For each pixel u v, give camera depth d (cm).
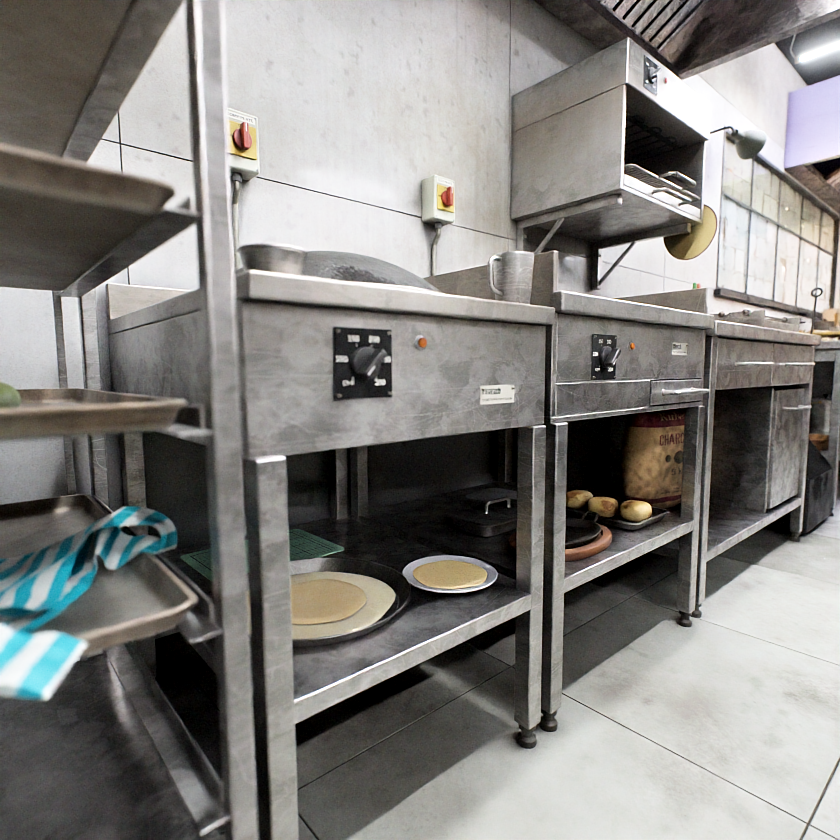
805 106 373.7
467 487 188.6
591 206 172.3
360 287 66.1
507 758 98.1
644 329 119.2
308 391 64.9
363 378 68.7
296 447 64.1
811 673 124.8
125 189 42.1
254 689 65.4
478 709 112.4
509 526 132.4
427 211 163.3
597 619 152.5
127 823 60.6
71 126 67.5
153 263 116.7
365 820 84.8
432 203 161.4
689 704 113.6
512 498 167.5
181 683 122.5
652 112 175.3
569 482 231.4
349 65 145.1
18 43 50.5
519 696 100.5
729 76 311.2
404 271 86.9
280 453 62.8
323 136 141.5
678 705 113.2
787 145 383.3
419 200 164.7
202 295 45.2
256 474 60.4
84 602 53.4
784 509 201.5
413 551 120.2
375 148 152.6
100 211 43.3
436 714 110.8
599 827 83.2
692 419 141.9
